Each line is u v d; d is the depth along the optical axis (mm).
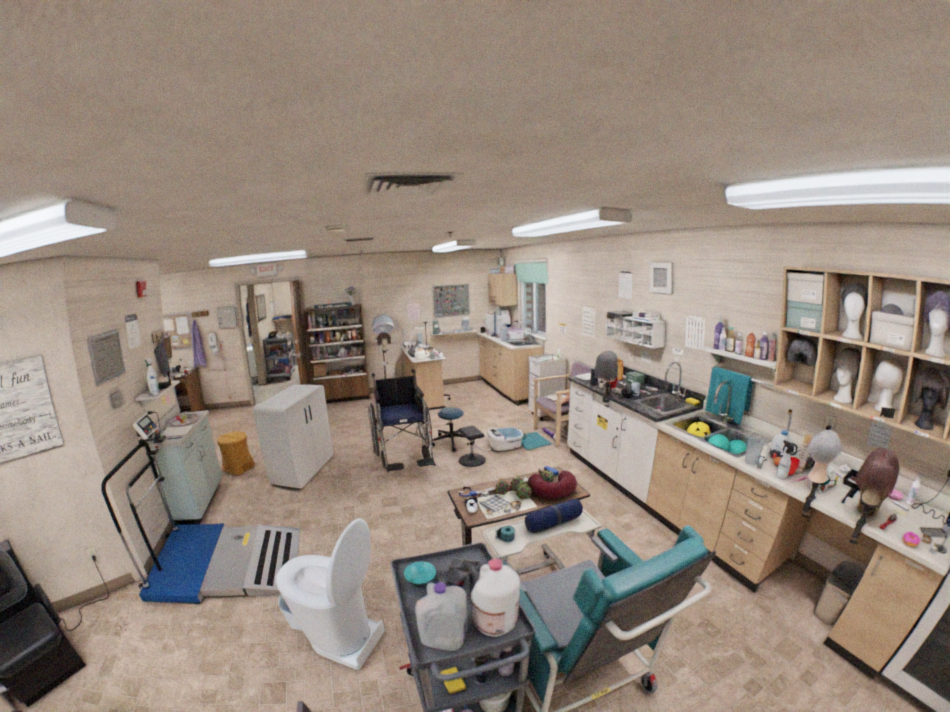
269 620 1912
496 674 1230
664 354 3349
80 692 944
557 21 393
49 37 196
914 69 224
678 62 455
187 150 706
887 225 1297
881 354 1428
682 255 2997
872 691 753
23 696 646
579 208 2102
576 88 600
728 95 529
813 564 1768
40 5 146
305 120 688
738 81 468
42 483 1497
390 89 598
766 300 2247
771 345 2181
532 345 5647
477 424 5123
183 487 2668
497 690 1130
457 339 6892
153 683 1226
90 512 1759
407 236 3655
